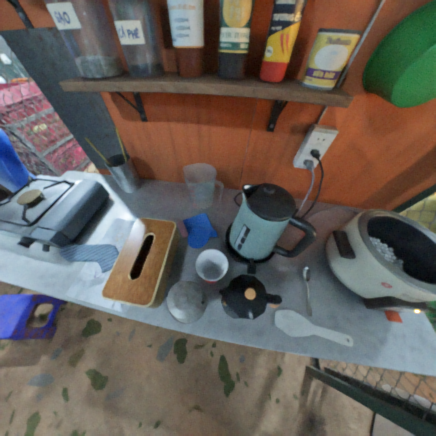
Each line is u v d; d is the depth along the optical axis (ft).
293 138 1.537
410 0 0.753
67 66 1.309
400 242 1.290
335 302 1.281
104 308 1.237
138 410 2.404
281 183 2.058
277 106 1.320
